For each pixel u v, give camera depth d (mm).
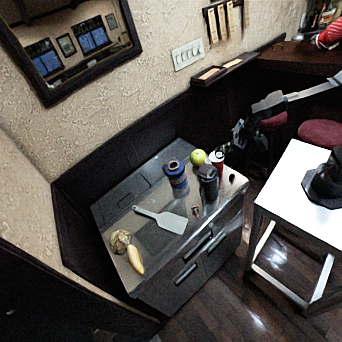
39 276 429
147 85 1013
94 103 882
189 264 922
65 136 859
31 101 705
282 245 1332
